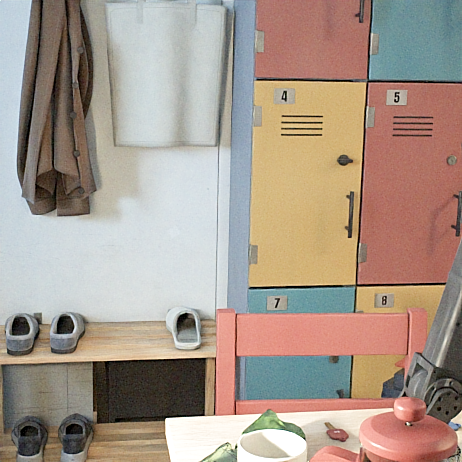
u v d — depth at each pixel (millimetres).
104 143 2644
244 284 2493
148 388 2972
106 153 2651
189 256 2759
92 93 2607
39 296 2713
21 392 2899
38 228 2668
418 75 2383
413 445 866
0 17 2522
